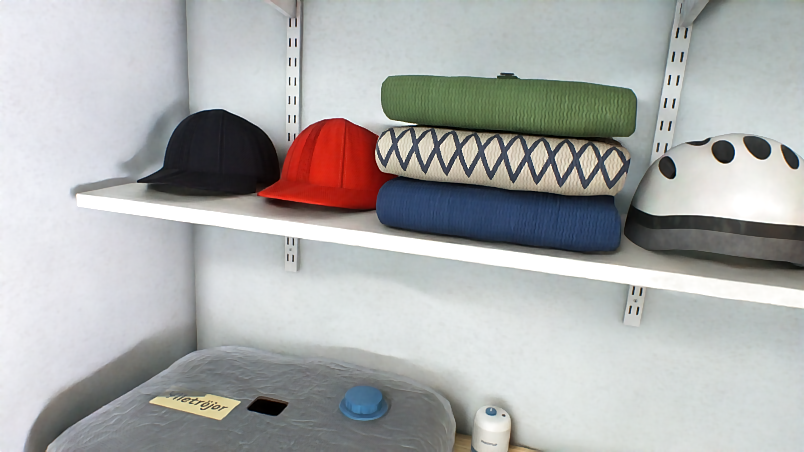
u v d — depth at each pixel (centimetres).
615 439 92.3
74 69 77.3
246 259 105.7
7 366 73.0
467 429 99.9
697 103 78.2
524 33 82.8
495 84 56.3
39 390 78.2
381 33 89.0
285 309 105.6
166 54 94.6
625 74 80.0
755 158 54.5
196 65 99.9
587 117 53.7
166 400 78.6
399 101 58.5
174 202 72.2
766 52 74.5
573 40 81.0
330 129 74.9
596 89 53.9
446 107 57.3
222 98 99.8
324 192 71.0
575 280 88.5
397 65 89.3
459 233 61.1
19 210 71.9
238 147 80.5
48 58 73.3
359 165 74.3
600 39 80.0
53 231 77.3
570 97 53.8
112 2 82.3
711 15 75.4
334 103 93.8
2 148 68.7
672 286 54.7
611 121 53.5
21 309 73.9
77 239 81.4
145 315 97.6
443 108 57.4
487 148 57.2
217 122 80.2
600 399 91.5
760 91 75.7
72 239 80.5
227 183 77.5
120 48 84.8
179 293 106.1
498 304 93.1
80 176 80.5
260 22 94.5
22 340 74.7
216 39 97.6
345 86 92.6
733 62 75.9
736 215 53.2
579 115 53.8
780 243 53.0
